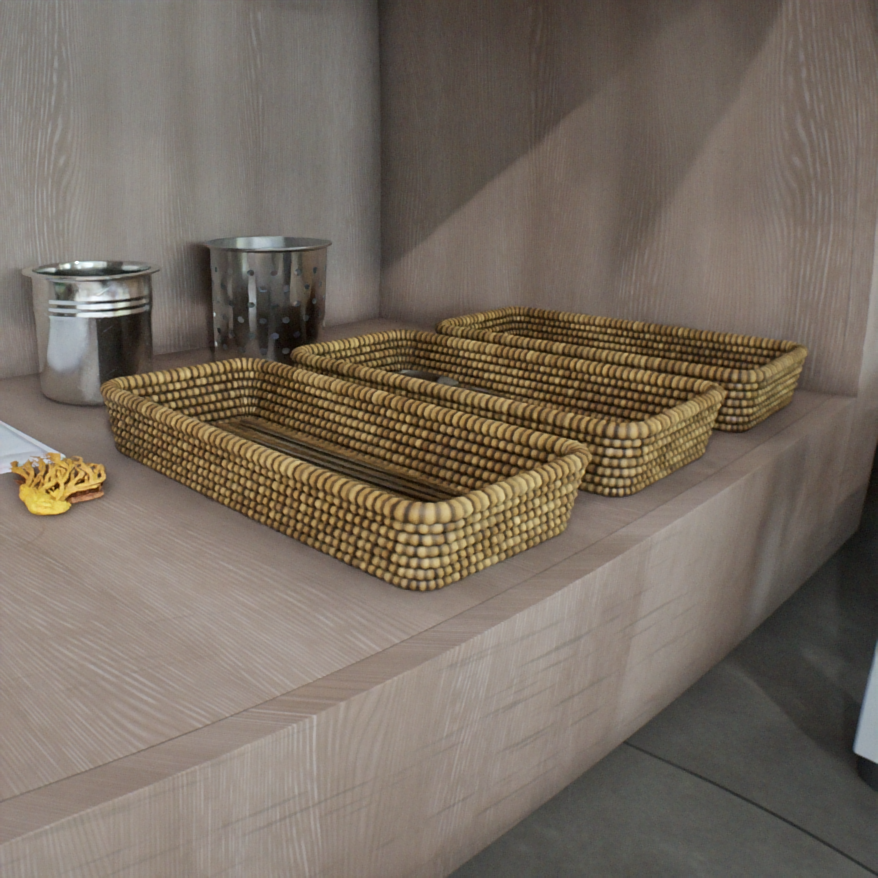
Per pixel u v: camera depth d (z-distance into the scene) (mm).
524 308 814
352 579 383
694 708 466
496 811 364
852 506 668
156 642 327
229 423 616
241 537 433
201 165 860
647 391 558
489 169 890
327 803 285
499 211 885
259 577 387
